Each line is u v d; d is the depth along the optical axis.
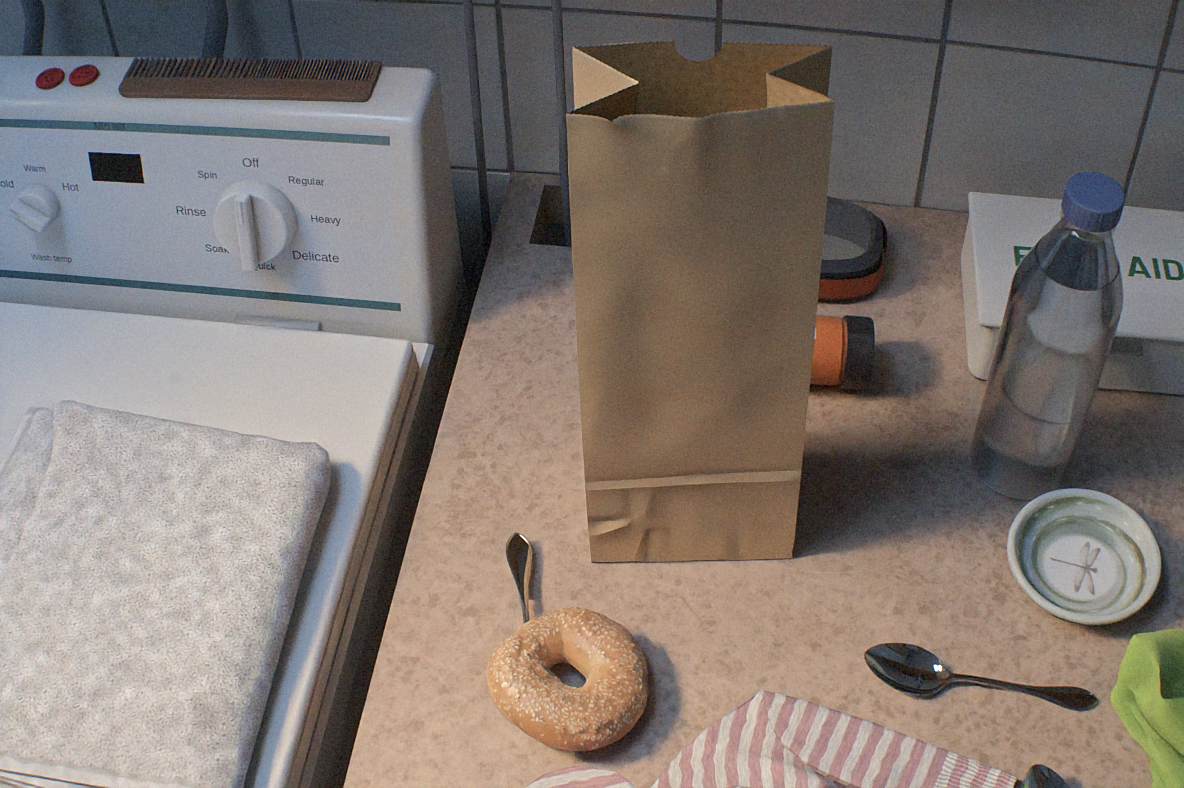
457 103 1.068
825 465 0.923
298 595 0.833
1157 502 0.895
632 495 0.832
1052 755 0.786
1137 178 1.019
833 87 1.006
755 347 0.750
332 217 0.950
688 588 0.867
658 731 0.807
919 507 0.900
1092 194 0.745
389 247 0.957
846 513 0.899
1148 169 1.011
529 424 0.950
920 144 1.031
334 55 1.050
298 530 0.829
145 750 0.740
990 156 1.028
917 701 0.813
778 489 0.832
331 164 0.927
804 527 0.893
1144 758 0.781
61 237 0.991
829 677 0.826
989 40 0.954
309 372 0.942
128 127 0.932
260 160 0.933
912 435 0.936
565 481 0.920
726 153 0.657
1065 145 1.008
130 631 0.782
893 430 0.939
